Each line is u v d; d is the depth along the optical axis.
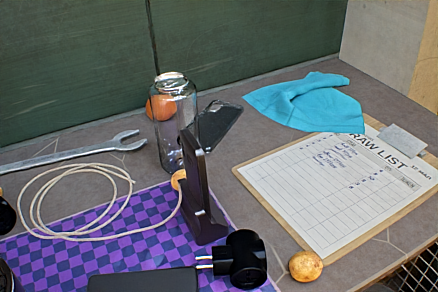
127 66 0.734
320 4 0.866
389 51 0.807
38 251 0.505
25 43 0.624
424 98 0.841
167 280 0.445
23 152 0.693
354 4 0.858
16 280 0.287
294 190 0.575
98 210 0.564
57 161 0.660
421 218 0.521
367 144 0.659
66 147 0.700
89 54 0.687
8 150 0.702
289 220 0.527
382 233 0.505
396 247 0.485
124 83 0.751
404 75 0.789
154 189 0.596
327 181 0.588
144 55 0.737
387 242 0.493
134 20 0.690
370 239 0.499
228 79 0.864
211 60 0.814
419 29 0.714
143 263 0.485
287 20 0.848
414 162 0.614
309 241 0.497
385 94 0.804
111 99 0.757
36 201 0.586
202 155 0.422
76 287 0.459
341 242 0.493
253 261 0.426
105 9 0.656
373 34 0.835
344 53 0.942
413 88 0.796
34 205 0.579
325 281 0.452
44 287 0.459
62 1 0.615
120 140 0.701
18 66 0.639
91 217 0.554
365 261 0.471
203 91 0.852
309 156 0.640
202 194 0.457
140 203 0.572
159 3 0.694
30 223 0.549
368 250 0.485
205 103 0.808
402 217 0.526
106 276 0.452
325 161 0.627
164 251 0.498
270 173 0.609
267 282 0.454
